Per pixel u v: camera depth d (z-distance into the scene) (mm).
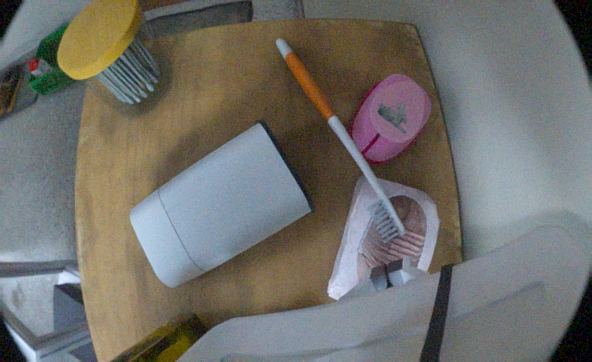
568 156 98
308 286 214
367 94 235
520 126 141
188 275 182
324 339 108
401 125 186
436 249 220
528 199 138
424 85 247
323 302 212
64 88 1100
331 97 241
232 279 214
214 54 247
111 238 216
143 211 182
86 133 232
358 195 208
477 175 201
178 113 236
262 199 181
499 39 143
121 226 218
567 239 69
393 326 96
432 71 252
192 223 180
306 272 216
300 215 192
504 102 155
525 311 61
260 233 185
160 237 179
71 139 1053
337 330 111
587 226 81
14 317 323
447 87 230
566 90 91
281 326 133
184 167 228
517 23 118
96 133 232
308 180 229
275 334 127
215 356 123
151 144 231
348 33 254
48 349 325
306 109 239
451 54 211
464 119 211
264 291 213
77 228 216
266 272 216
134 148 230
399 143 206
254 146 187
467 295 88
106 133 232
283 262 217
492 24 145
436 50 235
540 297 61
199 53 247
